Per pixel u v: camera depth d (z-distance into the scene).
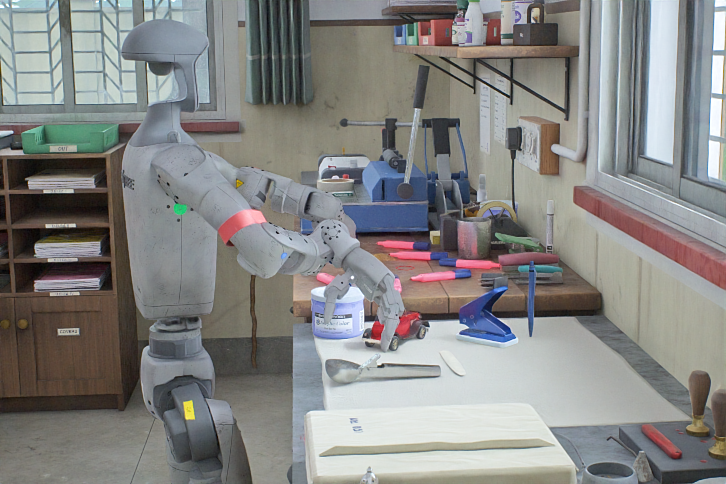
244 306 4.368
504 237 2.401
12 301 3.876
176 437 1.785
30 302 3.881
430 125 3.265
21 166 3.990
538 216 2.743
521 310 2.169
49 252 3.867
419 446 1.268
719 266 1.484
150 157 1.761
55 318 3.904
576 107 2.348
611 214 1.990
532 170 2.801
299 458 1.435
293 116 4.251
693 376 1.439
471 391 1.699
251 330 4.387
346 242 1.783
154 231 1.777
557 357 1.875
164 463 3.490
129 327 4.156
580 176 2.327
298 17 4.154
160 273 1.795
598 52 2.156
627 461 1.413
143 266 1.798
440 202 2.910
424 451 1.268
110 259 3.873
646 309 1.904
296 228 2.962
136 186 1.775
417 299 2.151
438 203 2.952
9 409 3.993
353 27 4.207
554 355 1.887
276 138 4.262
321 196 2.059
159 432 3.768
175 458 1.803
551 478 1.221
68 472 3.427
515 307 2.167
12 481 3.362
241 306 4.367
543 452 1.262
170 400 1.856
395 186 2.799
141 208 1.774
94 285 3.907
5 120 4.184
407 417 1.385
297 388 1.725
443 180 2.971
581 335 2.012
